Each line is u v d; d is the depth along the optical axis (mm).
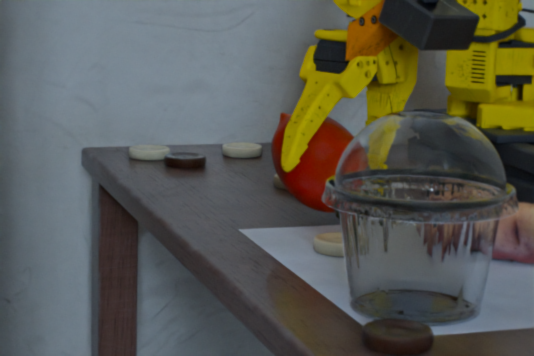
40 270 1242
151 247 1270
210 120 1266
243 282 755
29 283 1241
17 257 1233
